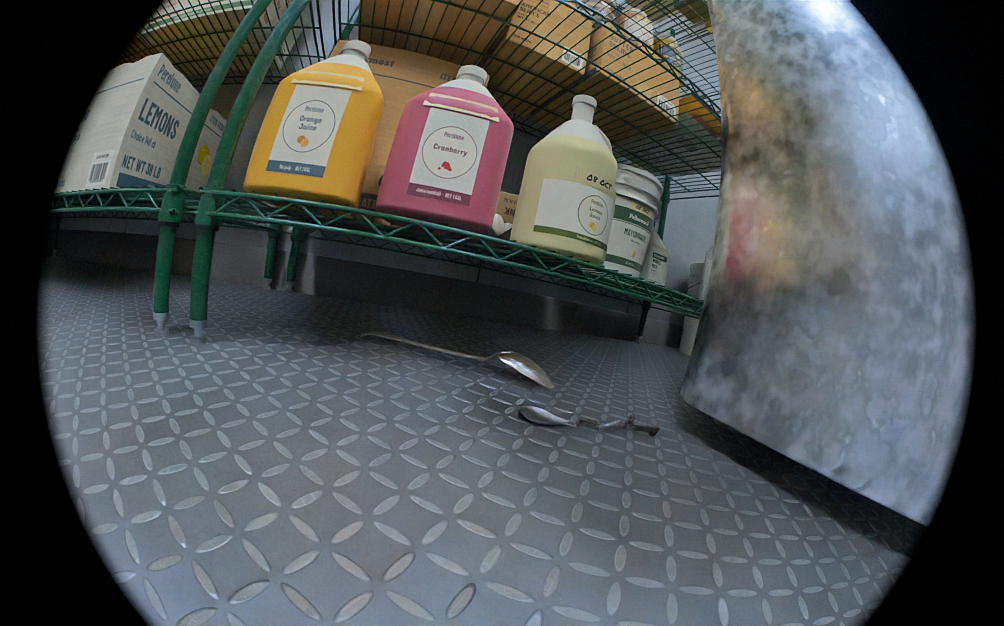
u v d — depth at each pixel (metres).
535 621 0.094
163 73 0.168
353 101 0.285
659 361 0.854
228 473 0.121
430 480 0.186
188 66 0.336
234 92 0.518
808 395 0.193
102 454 0.057
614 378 0.557
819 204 0.189
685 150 0.751
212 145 0.469
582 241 0.437
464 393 0.350
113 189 0.142
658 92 0.598
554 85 0.627
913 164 0.070
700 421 0.389
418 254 0.832
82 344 0.107
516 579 0.119
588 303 1.111
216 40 0.296
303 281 0.743
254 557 0.081
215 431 0.148
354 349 0.409
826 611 0.050
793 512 0.164
